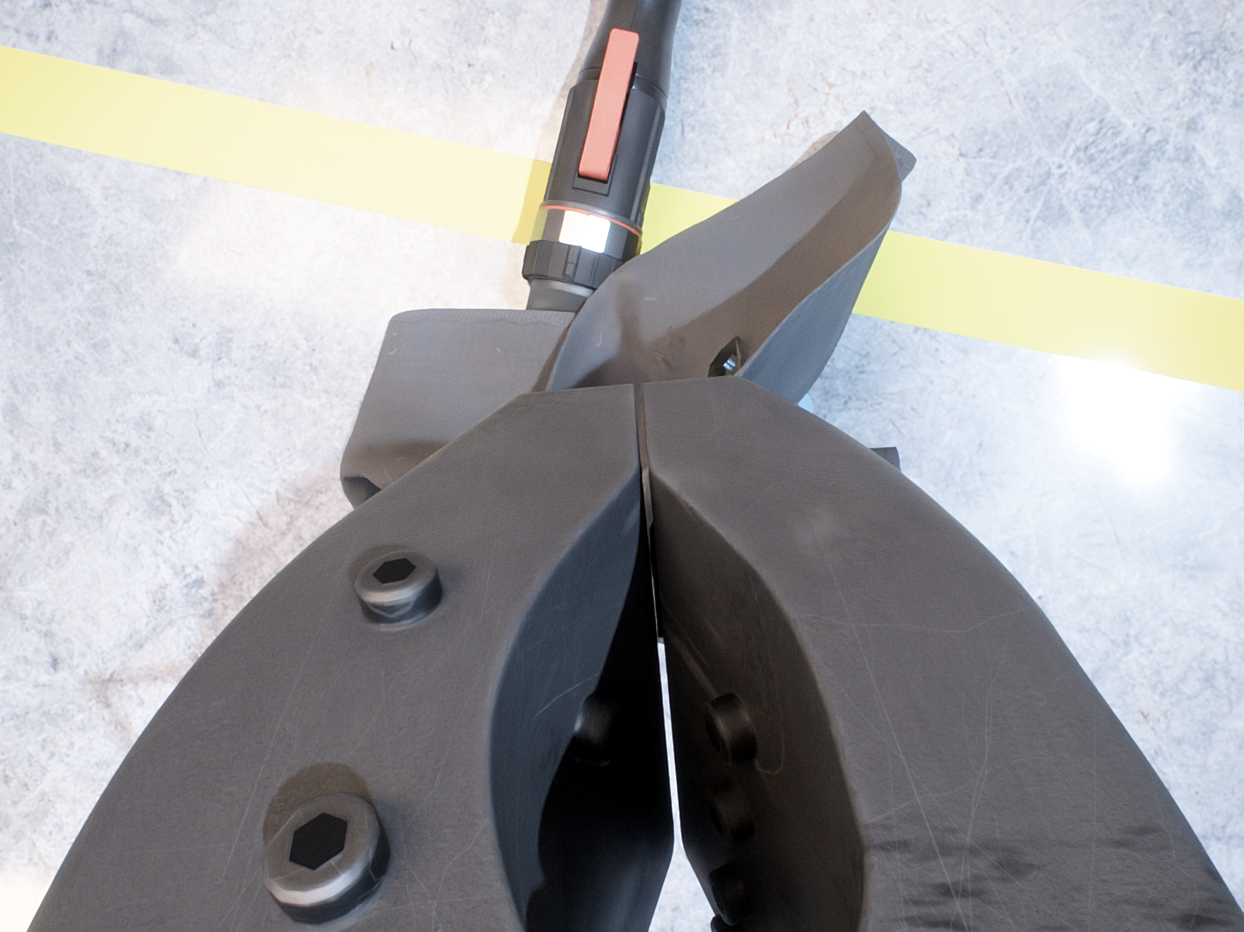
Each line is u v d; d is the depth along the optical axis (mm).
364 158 304
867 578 61
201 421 310
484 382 279
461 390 281
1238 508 290
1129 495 292
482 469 82
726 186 297
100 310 311
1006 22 290
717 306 241
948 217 293
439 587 63
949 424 295
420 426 279
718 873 98
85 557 314
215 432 310
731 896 95
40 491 314
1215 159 287
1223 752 293
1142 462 291
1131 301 290
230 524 311
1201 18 286
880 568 61
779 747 68
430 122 302
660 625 110
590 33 298
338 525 74
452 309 286
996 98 290
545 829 68
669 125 297
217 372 309
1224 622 291
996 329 292
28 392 313
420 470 83
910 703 51
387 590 60
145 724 315
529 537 69
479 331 282
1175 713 293
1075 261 291
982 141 291
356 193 304
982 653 54
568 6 298
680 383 99
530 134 300
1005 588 59
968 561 61
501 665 56
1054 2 289
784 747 66
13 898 319
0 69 310
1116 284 290
